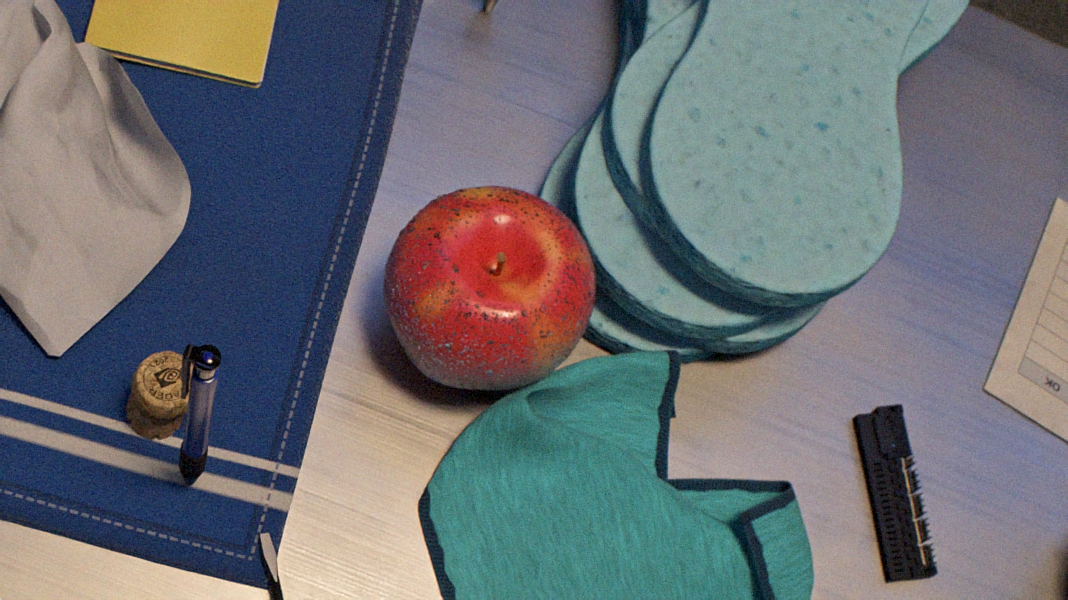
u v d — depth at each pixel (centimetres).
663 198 61.2
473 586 64.3
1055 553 65.3
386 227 68.8
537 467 65.3
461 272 60.8
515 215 61.6
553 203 67.6
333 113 69.9
